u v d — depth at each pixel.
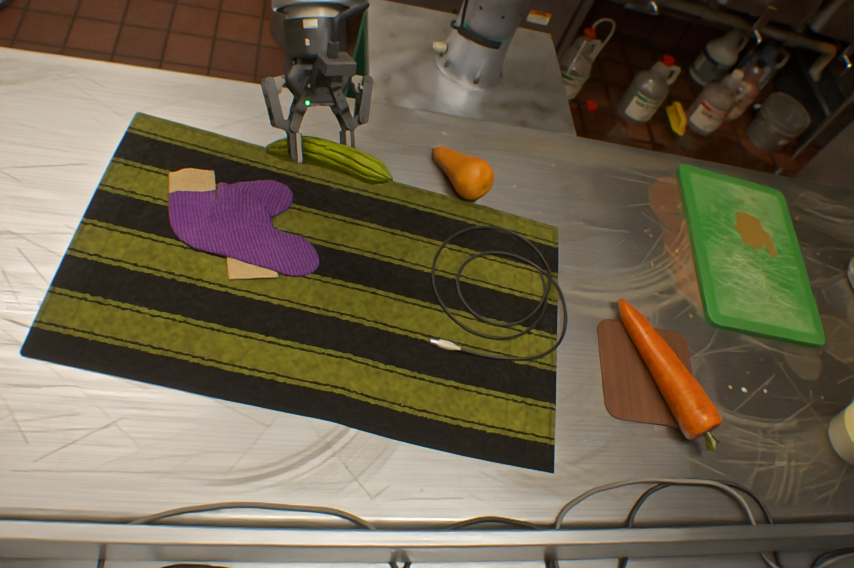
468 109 1.450
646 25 3.146
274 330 0.918
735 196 1.323
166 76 1.094
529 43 1.632
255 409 0.860
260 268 0.955
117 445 0.790
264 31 2.511
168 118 1.052
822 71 2.996
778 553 0.952
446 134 1.201
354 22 2.675
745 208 1.314
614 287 1.130
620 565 0.888
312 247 0.996
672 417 1.026
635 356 1.065
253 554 0.728
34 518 0.731
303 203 1.036
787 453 1.058
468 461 0.905
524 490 0.906
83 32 2.271
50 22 2.253
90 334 0.843
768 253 1.266
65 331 0.836
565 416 0.980
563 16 2.309
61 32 2.244
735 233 1.267
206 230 0.957
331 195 1.059
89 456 0.775
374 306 0.980
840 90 2.875
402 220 1.072
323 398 0.889
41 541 0.642
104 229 0.922
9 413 0.772
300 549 0.716
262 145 1.076
